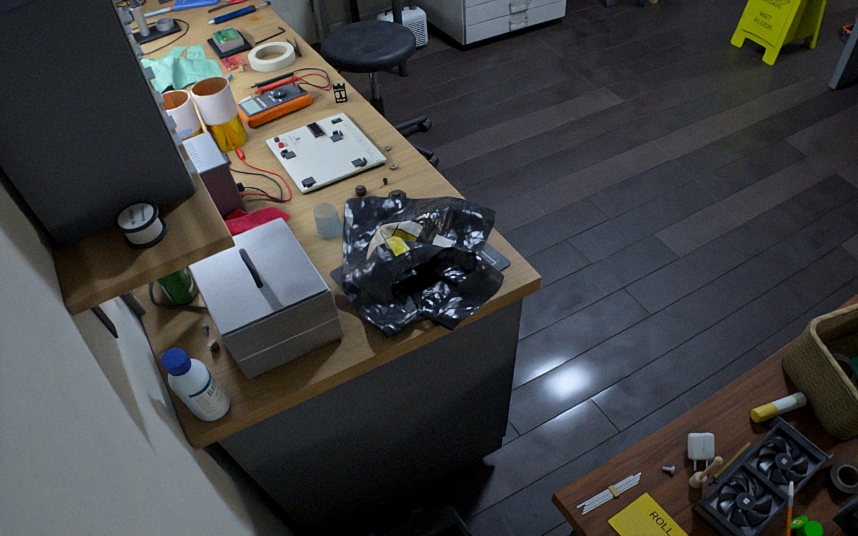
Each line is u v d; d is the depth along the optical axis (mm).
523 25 3053
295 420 999
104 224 664
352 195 1168
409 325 955
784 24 2732
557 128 2603
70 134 567
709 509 823
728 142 2509
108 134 589
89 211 642
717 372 1824
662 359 1867
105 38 517
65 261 644
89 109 559
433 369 1105
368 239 1086
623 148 2503
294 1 2925
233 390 914
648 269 2094
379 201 1129
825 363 886
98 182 623
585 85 2804
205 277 881
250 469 1050
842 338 1020
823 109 2653
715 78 2823
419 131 2633
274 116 1329
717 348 1878
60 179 596
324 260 1068
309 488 1233
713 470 899
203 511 723
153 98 590
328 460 1175
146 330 992
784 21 2723
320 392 943
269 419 957
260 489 1333
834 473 856
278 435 1009
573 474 1655
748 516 816
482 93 2792
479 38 2985
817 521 829
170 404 894
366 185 1183
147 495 548
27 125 535
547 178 2406
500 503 1616
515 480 1655
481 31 2957
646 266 2103
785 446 880
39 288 548
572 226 2237
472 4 2808
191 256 646
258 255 902
